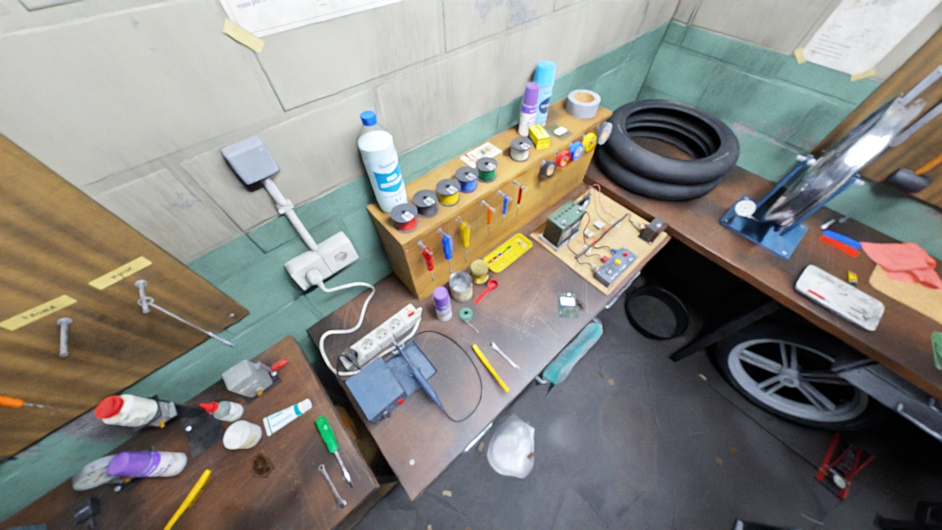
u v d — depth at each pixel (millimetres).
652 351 1836
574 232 1226
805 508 1416
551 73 943
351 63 619
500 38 828
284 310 921
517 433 1596
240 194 633
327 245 847
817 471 1496
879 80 1066
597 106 1096
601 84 1342
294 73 565
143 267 583
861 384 1101
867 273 1147
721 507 1420
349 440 824
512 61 908
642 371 1770
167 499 755
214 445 820
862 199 1254
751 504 1426
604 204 1344
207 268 685
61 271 507
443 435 855
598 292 1109
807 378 1419
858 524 1383
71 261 508
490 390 922
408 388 919
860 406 1298
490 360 973
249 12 475
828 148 1234
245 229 686
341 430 838
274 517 734
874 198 1227
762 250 1211
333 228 852
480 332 1026
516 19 822
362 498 753
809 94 1205
